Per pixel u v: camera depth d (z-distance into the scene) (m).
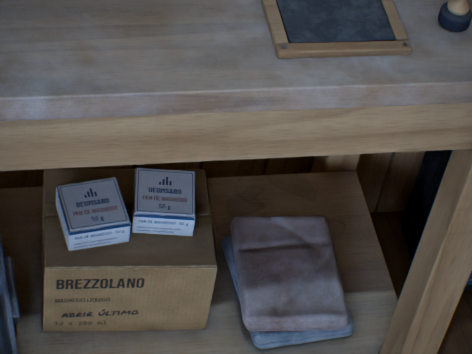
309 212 2.144
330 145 1.507
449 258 1.707
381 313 2.018
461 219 1.647
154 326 1.929
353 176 2.215
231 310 1.984
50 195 1.886
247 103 1.371
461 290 1.770
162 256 1.834
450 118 1.511
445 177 1.659
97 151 1.442
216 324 1.962
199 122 1.437
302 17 1.434
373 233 2.131
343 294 1.954
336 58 1.409
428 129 1.518
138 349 1.912
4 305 1.852
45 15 1.395
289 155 1.507
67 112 1.331
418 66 1.418
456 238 1.676
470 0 1.512
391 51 1.419
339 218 2.144
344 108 1.464
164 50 1.381
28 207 2.072
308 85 1.373
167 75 1.355
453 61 1.432
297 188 2.178
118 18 1.408
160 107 1.351
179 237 1.863
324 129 1.484
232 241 2.006
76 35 1.380
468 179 1.588
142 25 1.405
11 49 1.351
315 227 2.038
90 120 1.403
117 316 1.901
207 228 1.882
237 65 1.380
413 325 1.814
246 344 1.944
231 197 2.145
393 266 2.370
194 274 1.846
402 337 1.854
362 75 1.396
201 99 1.354
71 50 1.362
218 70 1.371
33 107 1.317
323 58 1.406
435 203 1.699
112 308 1.885
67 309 1.873
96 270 1.812
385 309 2.025
